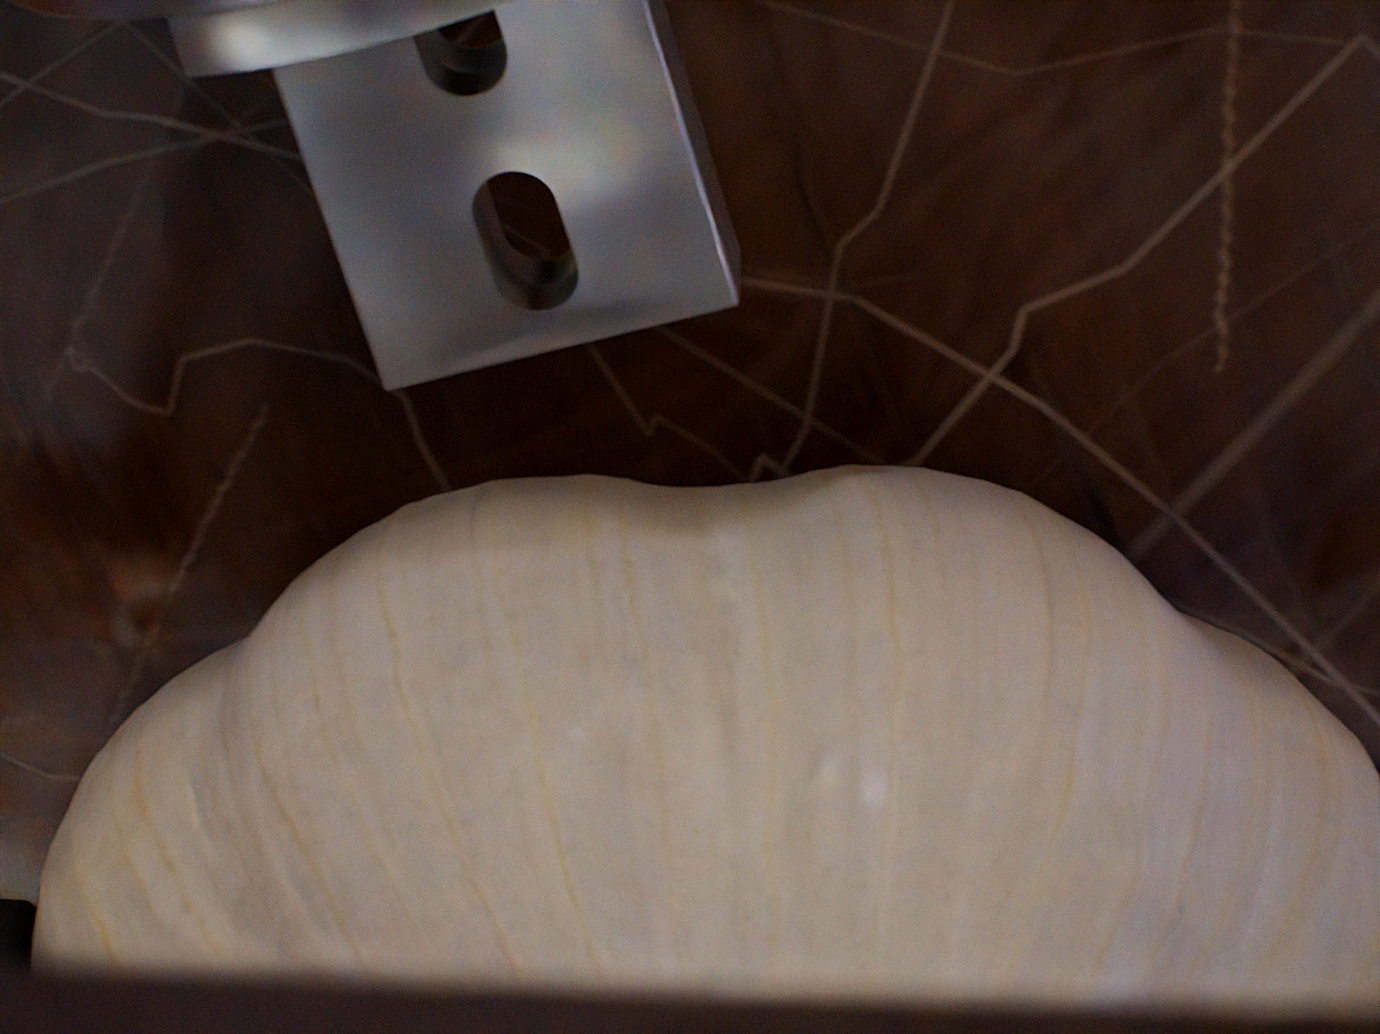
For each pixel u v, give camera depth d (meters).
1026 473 0.151
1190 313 0.147
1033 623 0.125
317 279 0.147
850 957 0.119
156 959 0.126
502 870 0.119
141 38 0.143
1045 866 0.120
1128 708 0.124
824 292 0.147
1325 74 0.142
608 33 0.124
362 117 0.126
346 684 0.124
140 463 0.152
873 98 0.143
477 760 0.121
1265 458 0.150
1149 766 0.124
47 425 0.151
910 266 0.147
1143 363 0.148
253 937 0.124
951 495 0.131
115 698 0.157
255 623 0.155
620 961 0.118
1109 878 0.121
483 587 0.125
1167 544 0.152
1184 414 0.150
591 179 0.127
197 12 0.112
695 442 0.151
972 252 0.146
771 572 0.127
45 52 0.143
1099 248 0.146
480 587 0.125
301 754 0.124
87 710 0.157
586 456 0.151
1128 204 0.145
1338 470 0.151
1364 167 0.144
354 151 0.127
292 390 0.150
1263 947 0.126
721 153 0.145
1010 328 0.148
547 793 0.120
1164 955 0.122
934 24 0.142
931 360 0.149
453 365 0.130
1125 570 0.131
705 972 0.119
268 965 0.124
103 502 0.152
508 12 0.124
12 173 0.146
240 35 0.113
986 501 0.131
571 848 0.119
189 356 0.149
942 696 0.122
